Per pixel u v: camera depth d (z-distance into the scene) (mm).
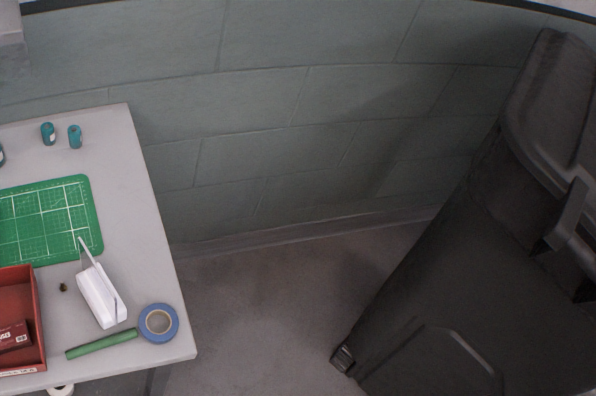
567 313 873
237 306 1888
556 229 667
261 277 1922
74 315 975
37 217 1037
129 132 1105
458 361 1258
